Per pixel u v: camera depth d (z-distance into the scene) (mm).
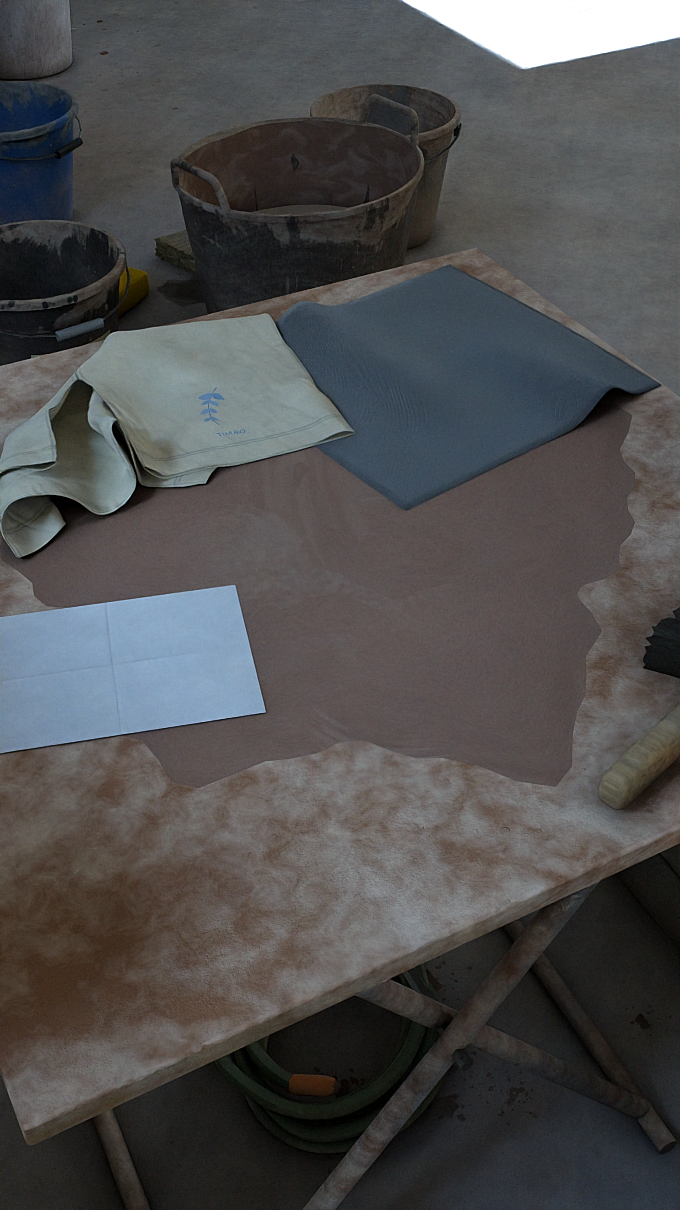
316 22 4064
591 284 2749
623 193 3094
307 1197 1296
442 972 1490
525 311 1202
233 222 2271
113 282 2208
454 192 3102
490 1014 1027
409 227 2462
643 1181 1307
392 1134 1068
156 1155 1329
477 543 943
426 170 2744
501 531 954
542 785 770
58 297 2142
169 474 999
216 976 673
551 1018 1445
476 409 1076
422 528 957
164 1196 1297
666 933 1523
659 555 933
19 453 976
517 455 1026
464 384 1105
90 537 950
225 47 3890
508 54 3835
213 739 799
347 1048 1418
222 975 674
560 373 1090
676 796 763
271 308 1211
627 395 1095
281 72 3726
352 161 2599
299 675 841
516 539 947
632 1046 1419
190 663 848
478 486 996
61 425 1058
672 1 4212
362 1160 1076
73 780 774
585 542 944
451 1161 1323
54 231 2368
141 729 804
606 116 3464
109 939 690
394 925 696
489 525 959
